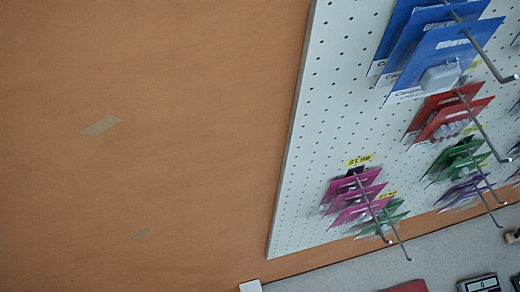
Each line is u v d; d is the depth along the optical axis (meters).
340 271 1.308
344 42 0.492
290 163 0.687
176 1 0.403
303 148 0.661
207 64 0.482
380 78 0.525
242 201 0.786
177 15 0.416
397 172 0.843
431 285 1.294
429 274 1.310
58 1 0.364
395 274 1.308
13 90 0.428
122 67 0.449
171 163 0.622
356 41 0.496
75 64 0.427
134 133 0.543
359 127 0.658
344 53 0.508
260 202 0.811
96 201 0.648
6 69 0.404
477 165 0.792
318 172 0.741
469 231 1.377
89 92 0.464
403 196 0.967
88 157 0.555
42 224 0.658
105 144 0.544
